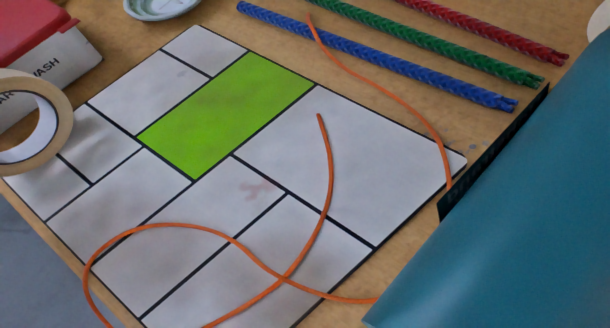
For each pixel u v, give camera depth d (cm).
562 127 17.0
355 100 46.6
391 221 39.0
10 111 53.5
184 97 51.2
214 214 42.9
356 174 41.9
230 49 53.5
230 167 45.2
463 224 16.4
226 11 57.6
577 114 17.0
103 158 49.1
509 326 14.0
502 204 16.0
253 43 53.8
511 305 14.2
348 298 36.4
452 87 43.6
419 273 16.1
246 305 37.5
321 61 50.2
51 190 48.3
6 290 150.9
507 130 19.5
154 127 49.8
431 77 44.5
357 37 50.9
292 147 44.9
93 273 42.3
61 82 55.4
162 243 42.4
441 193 39.7
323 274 37.9
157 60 55.1
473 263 15.1
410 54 48.2
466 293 14.6
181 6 58.5
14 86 44.4
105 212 45.5
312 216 40.7
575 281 14.3
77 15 63.7
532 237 14.9
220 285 39.2
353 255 38.2
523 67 44.5
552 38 45.5
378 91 46.6
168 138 48.7
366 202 40.3
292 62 51.0
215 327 37.5
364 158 42.6
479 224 16.0
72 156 50.1
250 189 43.4
